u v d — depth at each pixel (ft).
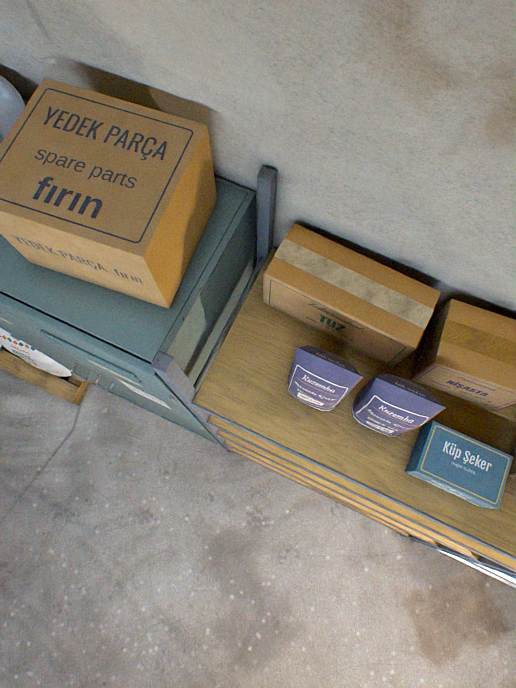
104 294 3.033
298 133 2.607
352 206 2.980
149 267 2.443
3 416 8.606
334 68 2.132
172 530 8.027
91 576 7.794
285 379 3.536
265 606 7.681
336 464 3.346
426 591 7.773
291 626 7.595
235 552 7.929
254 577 7.813
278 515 8.119
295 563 7.886
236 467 8.363
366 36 1.929
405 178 2.555
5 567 7.824
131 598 7.698
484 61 1.810
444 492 3.293
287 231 3.615
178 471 8.332
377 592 7.761
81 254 2.593
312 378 2.898
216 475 8.317
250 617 7.629
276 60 2.233
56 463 8.354
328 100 2.310
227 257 3.301
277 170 2.989
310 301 3.226
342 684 7.353
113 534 7.999
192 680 7.350
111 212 2.400
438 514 3.248
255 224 3.661
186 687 7.321
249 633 7.558
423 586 7.796
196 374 3.942
